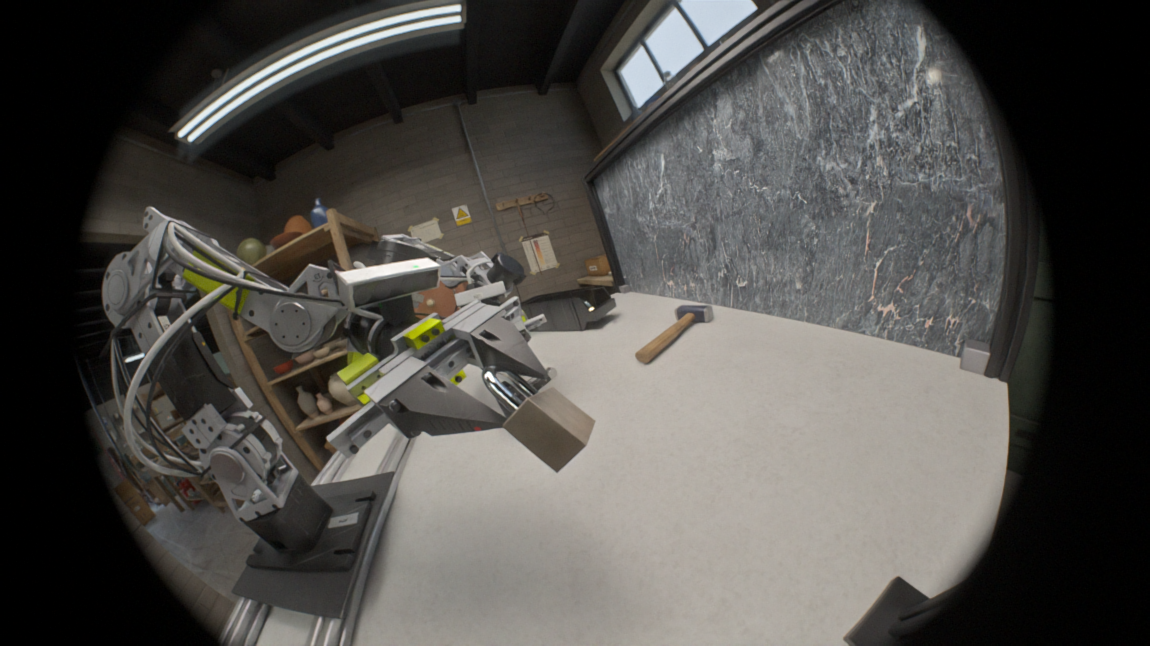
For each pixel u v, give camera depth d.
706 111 0.401
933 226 0.119
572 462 0.289
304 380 1.370
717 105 0.368
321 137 1.055
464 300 0.423
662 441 0.278
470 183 1.641
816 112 0.207
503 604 0.121
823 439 0.173
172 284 0.085
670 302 0.821
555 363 0.616
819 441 0.174
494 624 0.101
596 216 1.093
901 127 0.102
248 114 0.533
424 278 0.206
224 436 0.103
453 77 1.227
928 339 0.157
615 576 0.135
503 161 1.675
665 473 0.230
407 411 0.124
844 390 0.211
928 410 0.104
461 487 0.279
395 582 0.135
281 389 1.105
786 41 0.162
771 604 0.066
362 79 0.871
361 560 0.136
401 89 1.135
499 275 0.465
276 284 0.176
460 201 1.647
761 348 0.385
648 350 0.483
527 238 1.833
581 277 2.010
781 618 0.052
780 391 0.271
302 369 1.004
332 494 0.231
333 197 1.337
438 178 1.565
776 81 0.231
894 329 0.216
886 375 0.183
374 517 0.196
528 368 0.170
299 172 1.184
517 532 0.200
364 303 0.162
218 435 0.099
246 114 0.522
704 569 0.116
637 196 0.810
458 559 0.170
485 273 0.486
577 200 1.892
